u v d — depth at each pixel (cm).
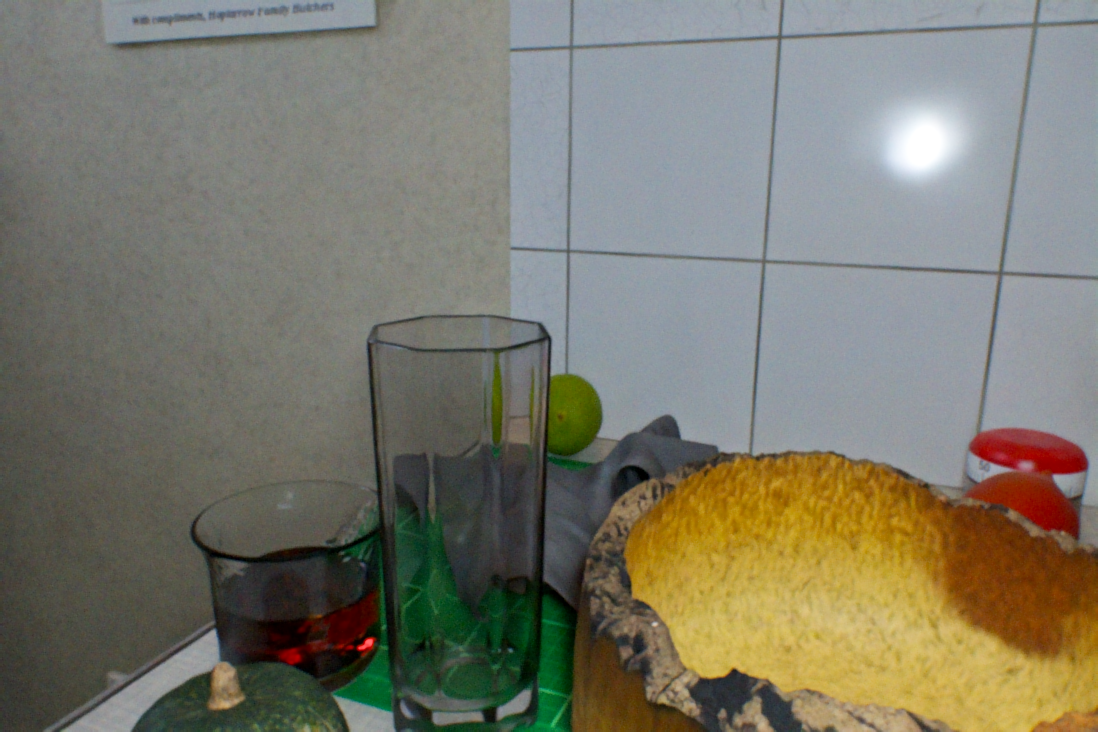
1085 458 47.2
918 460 58.1
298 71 71.8
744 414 62.2
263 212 76.6
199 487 87.7
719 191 59.4
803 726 18.6
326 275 75.4
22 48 83.9
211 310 81.7
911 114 53.6
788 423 61.1
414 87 67.9
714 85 58.0
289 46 71.6
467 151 67.3
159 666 36.5
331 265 74.9
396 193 70.7
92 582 98.2
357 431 77.9
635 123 60.7
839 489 33.0
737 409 62.3
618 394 65.9
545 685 34.9
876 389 58.1
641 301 63.4
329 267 75.0
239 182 76.9
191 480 87.9
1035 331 53.6
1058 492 39.7
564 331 66.5
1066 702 28.0
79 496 95.7
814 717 18.6
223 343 82.0
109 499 93.7
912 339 56.5
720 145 58.7
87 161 83.8
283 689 27.0
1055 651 28.5
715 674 32.1
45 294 90.5
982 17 51.0
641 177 61.4
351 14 67.5
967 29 51.4
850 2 53.6
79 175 84.7
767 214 58.5
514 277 67.2
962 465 57.0
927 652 32.4
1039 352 53.7
